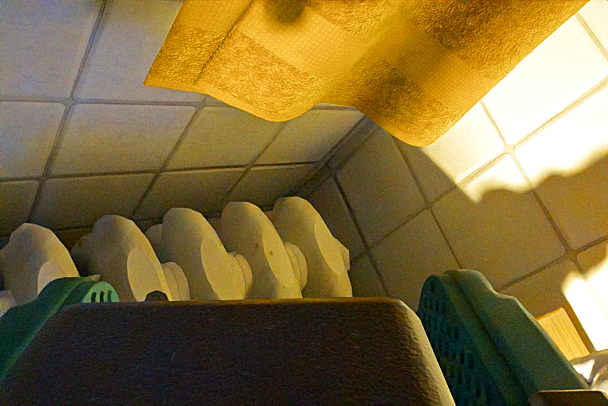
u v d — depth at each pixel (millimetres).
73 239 606
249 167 616
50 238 405
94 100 410
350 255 673
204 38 270
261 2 256
